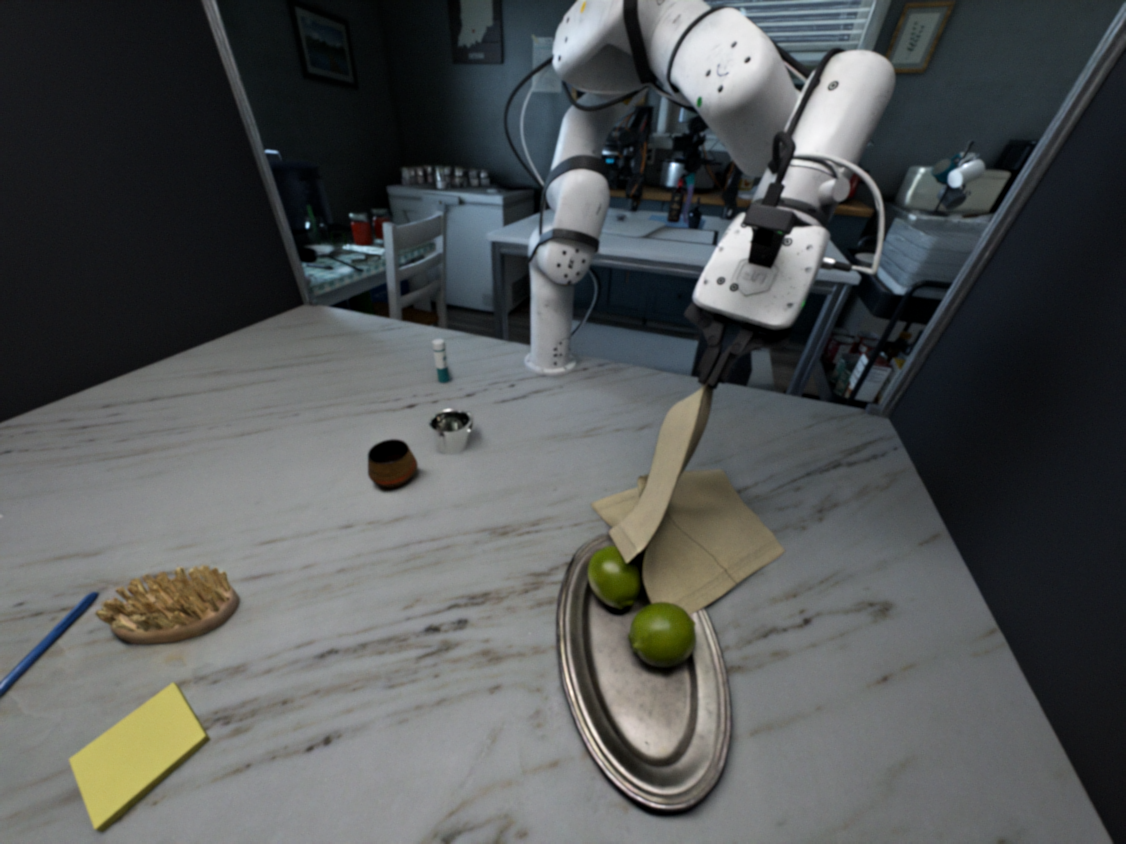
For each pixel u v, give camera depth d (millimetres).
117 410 797
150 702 396
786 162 325
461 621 479
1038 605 452
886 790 367
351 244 1910
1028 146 2081
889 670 449
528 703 413
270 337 1080
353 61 2856
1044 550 460
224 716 397
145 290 904
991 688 438
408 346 1061
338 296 1658
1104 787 358
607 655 451
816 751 388
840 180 358
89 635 455
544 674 435
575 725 399
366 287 1784
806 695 426
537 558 551
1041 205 587
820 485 683
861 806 357
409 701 411
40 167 730
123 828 334
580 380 944
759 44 374
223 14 2139
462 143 3275
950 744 396
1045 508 470
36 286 757
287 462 691
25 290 746
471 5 2763
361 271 1632
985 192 2176
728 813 351
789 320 389
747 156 446
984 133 2284
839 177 373
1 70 671
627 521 554
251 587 506
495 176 3323
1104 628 386
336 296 1649
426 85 3140
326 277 1552
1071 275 511
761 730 400
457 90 3083
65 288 791
